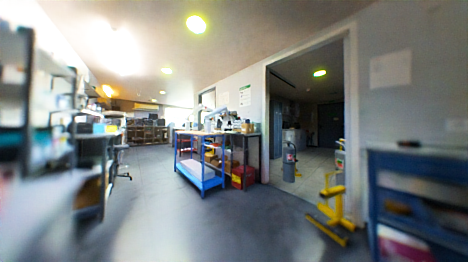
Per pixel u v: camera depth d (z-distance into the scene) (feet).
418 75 2.991
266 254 2.856
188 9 3.796
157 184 6.169
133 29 4.616
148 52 6.069
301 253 2.887
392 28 3.310
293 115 15.802
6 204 0.900
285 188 5.906
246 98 7.492
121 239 3.191
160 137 19.525
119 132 4.930
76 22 4.326
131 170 8.024
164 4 3.647
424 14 2.949
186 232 3.420
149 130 17.837
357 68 3.786
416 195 2.900
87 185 3.830
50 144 2.323
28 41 1.839
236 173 5.879
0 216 0.783
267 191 5.617
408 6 3.124
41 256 0.779
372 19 3.594
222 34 4.820
